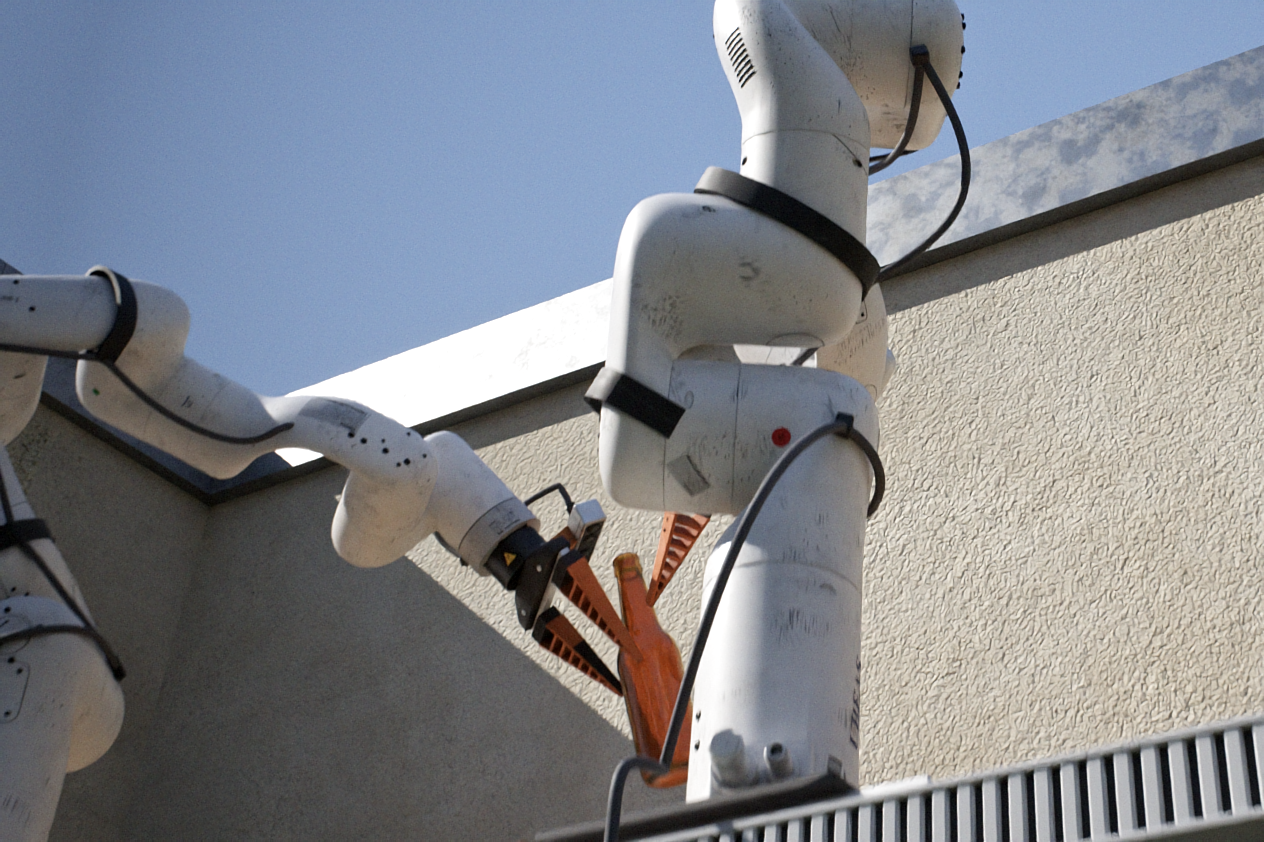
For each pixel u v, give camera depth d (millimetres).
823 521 1005
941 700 2620
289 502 3639
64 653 1290
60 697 1281
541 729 2963
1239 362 2702
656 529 3094
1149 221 2946
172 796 3312
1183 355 2760
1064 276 2968
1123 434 2731
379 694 3196
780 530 993
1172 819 712
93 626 1384
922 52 1157
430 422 3509
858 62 1172
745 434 1036
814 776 833
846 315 1088
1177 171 2937
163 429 1528
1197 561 2545
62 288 1464
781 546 986
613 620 1562
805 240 1072
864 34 1168
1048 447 2786
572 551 1568
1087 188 2998
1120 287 2897
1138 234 2942
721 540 1008
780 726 922
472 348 3563
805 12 1165
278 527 3610
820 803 840
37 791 1247
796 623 960
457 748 3031
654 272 1054
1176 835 706
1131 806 720
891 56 1172
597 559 3122
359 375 3697
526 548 1598
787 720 925
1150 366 2779
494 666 3097
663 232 1061
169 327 1499
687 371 1056
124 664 3441
